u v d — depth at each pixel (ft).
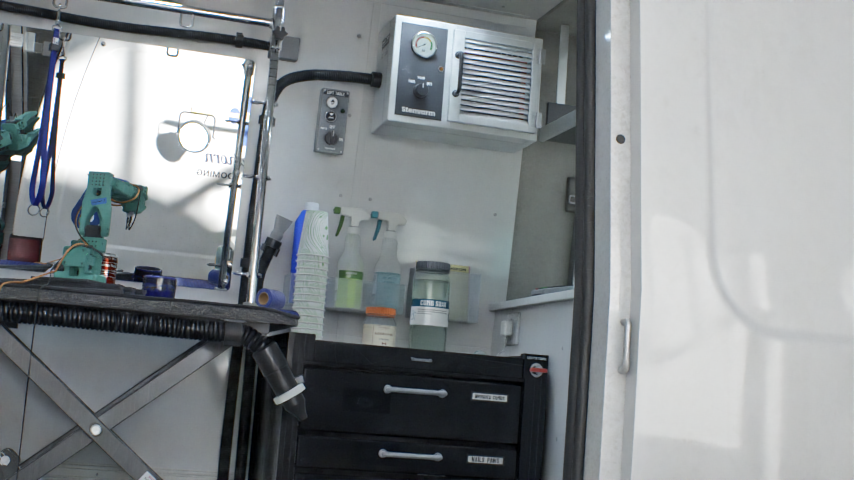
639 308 4.839
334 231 10.223
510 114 9.924
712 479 4.840
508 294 10.848
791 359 5.003
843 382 5.063
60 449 8.005
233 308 8.000
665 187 4.982
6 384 9.442
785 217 5.170
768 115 5.266
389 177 10.347
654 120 5.042
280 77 9.994
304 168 10.145
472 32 9.888
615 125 5.098
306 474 8.517
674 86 5.110
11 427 9.418
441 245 10.483
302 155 10.139
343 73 9.972
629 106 5.140
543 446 9.192
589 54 5.319
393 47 9.725
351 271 9.985
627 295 4.932
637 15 5.170
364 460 8.644
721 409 4.885
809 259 5.157
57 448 8.001
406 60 9.736
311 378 8.599
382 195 10.333
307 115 10.146
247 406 9.834
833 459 5.009
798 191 5.221
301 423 8.544
